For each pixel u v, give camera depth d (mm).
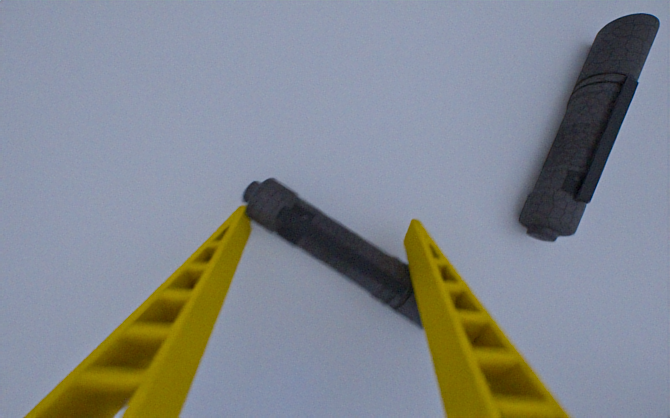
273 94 153
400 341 151
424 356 152
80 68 147
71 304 141
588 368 157
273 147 151
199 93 150
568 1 167
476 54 161
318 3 157
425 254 113
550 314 157
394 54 158
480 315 89
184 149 148
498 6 164
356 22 158
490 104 161
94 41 148
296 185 151
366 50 157
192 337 85
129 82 148
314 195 152
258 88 152
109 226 144
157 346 80
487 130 160
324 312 149
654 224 164
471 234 156
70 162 144
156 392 68
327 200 152
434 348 97
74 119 145
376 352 150
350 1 158
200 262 105
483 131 160
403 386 150
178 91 149
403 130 157
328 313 149
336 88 155
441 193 156
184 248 146
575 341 157
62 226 142
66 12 147
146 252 145
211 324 100
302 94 154
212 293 98
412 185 155
